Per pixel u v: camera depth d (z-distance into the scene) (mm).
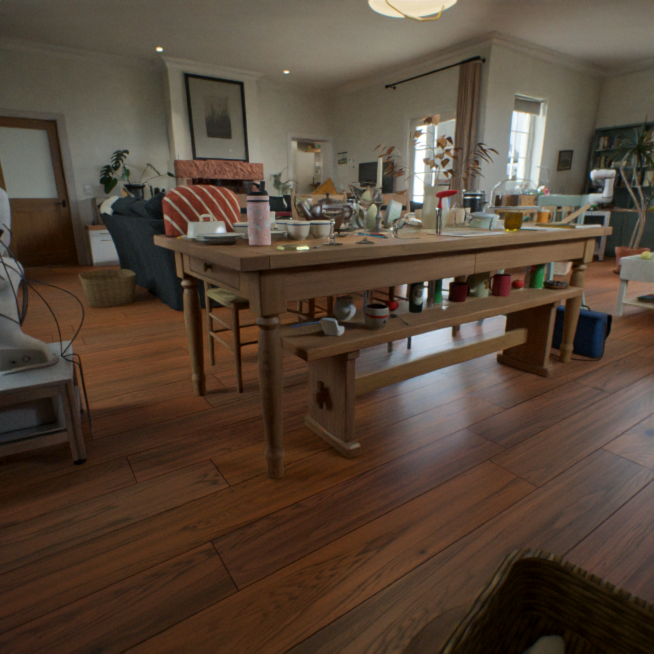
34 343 1557
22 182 5882
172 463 1544
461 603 1002
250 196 1367
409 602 1005
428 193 2117
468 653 396
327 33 5226
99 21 4840
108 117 6182
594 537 1195
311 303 2235
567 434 1718
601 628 441
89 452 1614
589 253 2281
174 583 1059
